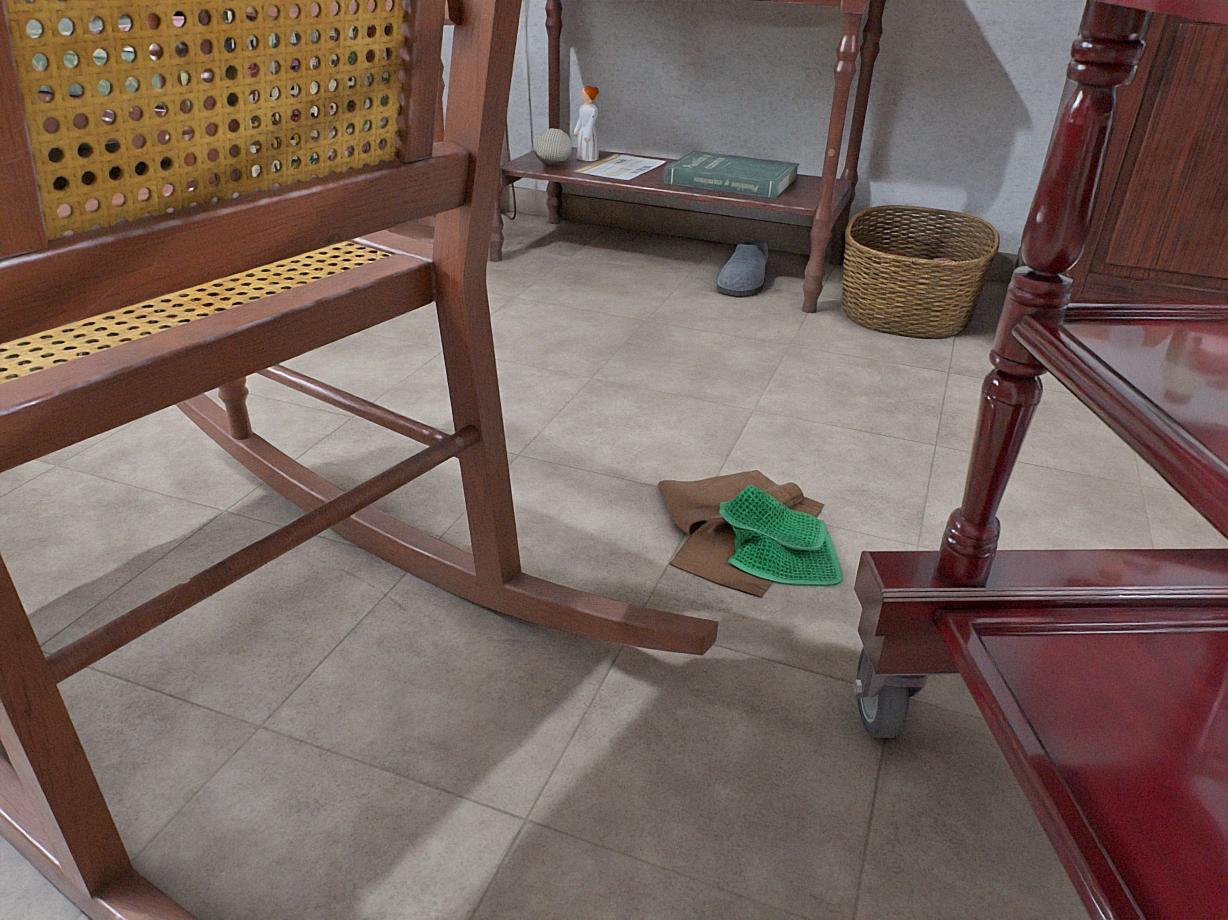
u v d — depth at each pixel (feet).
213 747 3.104
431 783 3.005
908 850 2.850
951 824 2.937
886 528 4.336
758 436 5.053
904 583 2.742
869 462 4.852
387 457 4.736
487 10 2.548
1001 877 2.783
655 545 4.160
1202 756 2.312
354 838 2.822
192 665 3.427
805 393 5.523
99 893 2.436
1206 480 1.682
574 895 2.684
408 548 3.848
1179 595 2.761
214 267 2.236
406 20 2.390
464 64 2.667
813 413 5.306
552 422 5.113
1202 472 1.695
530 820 2.896
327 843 2.805
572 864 2.769
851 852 2.837
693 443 4.964
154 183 2.049
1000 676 2.493
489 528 3.481
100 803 2.389
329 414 5.107
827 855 2.825
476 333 3.143
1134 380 2.069
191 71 1.990
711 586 3.922
